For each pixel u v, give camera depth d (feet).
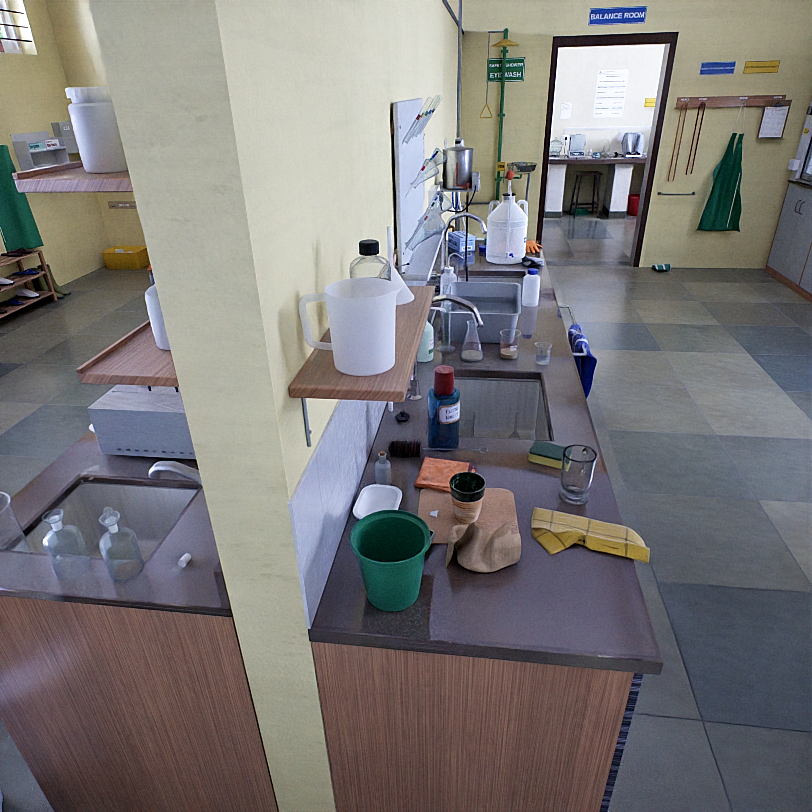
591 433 5.600
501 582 3.954
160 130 2.363
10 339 16.154
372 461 5.273
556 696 3.699
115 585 3.928
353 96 4.284
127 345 3.490
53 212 20.082
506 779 4.203
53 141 19.375
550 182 28.018
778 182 19.017
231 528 3.372
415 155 7.303
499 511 4.596
